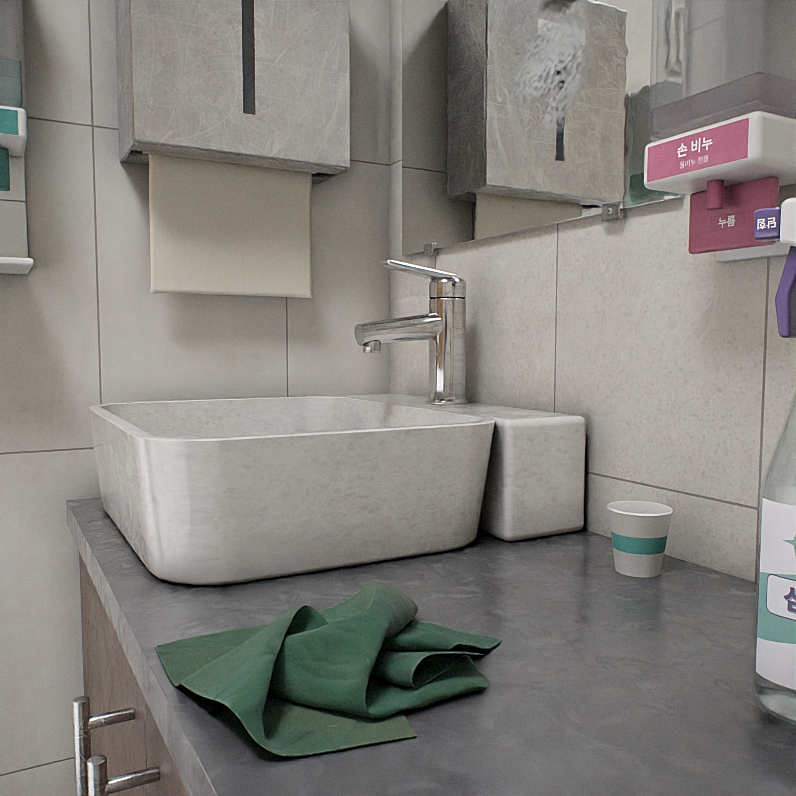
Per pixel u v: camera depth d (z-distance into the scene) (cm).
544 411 80.7
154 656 46.1
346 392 111.6
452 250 98.2
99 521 81.2
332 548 63.0
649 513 65.3
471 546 71.4
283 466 59.6
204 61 87.9
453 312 88.2
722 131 50.9
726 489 62.9
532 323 84.4
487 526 74.7
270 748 34.5
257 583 60.2
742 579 61.4
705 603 55.7
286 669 40.1
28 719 93.7
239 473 58.0
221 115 89.3
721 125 50.9
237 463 57.7
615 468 74.0
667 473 68.3
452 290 88.0
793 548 36.0
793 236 37.4
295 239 102.0
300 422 102.8
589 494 77.4
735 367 61.7
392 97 110.8
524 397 86.1
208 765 34.2
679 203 66.0
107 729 74.1
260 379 105.1
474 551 69.7
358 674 38.6
